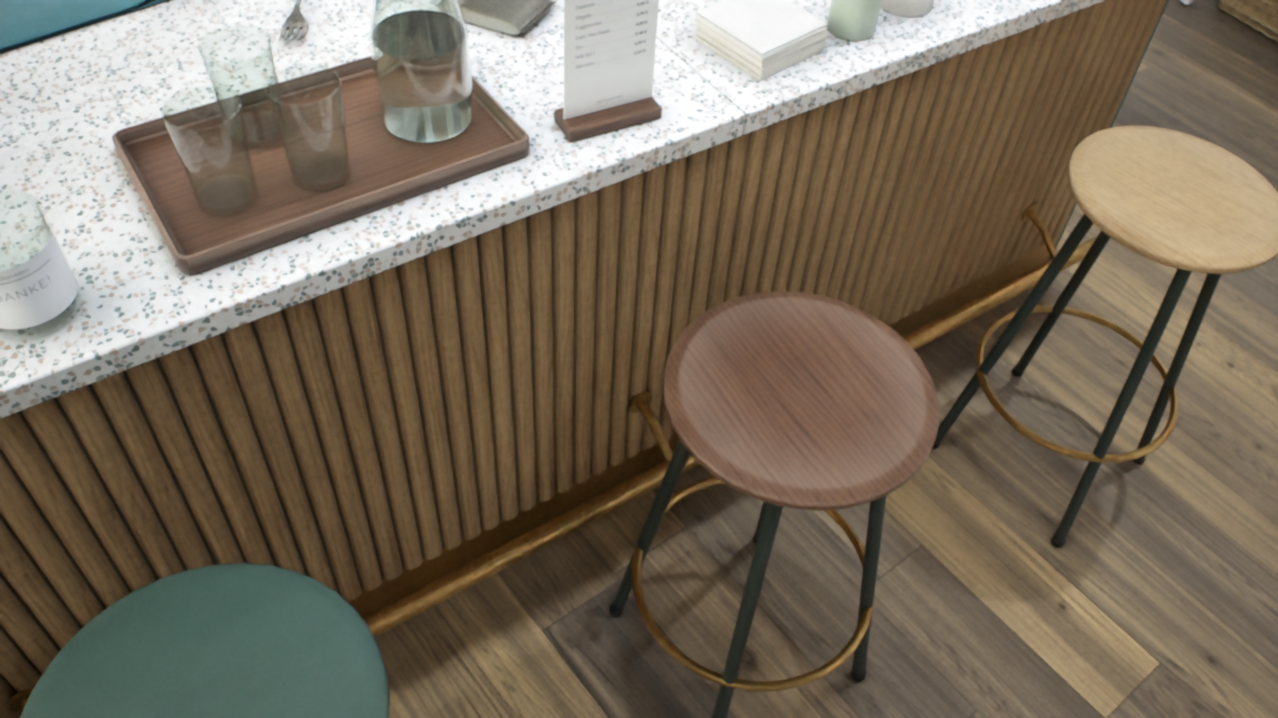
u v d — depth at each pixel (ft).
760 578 4.302
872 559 4.774
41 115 3.560
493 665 5.541
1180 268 4.825
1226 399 7.149
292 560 4.837
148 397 3.725
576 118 3.651
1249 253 4.834
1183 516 6.472
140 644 3.230
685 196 4.788
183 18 4.004
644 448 6.093
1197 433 6.928
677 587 5.920
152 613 3.298
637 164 3.662
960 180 6.183
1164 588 6.119
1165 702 5.642
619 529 6.147
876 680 5.626
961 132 5.799
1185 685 5.716
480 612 5.738
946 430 6.556
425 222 3.324
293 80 3.664
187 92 3.695
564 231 4.435
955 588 6.032
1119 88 6.606
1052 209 7.192
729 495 6.357
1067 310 6.556
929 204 6.153
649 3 3.471
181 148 3.453
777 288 5.763
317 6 4.117
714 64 4.025
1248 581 6.187
